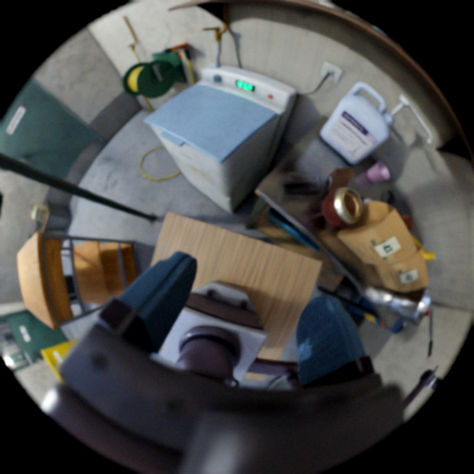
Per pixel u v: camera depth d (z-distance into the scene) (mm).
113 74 596
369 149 274
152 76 465
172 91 837
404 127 157
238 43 254
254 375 403
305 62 233
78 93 440
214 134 440
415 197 298
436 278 271
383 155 343
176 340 259
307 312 81
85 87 452
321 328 60
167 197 1285
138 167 1332
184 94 471
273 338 416
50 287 336
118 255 1002
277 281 431
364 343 847
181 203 1274
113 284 987
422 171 193
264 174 1139
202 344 209
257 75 379
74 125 733
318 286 1167
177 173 1282
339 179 377
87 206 1340
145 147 1351
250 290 433
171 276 56
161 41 260
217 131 441
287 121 619
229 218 1245
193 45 306
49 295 305
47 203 913
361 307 586
